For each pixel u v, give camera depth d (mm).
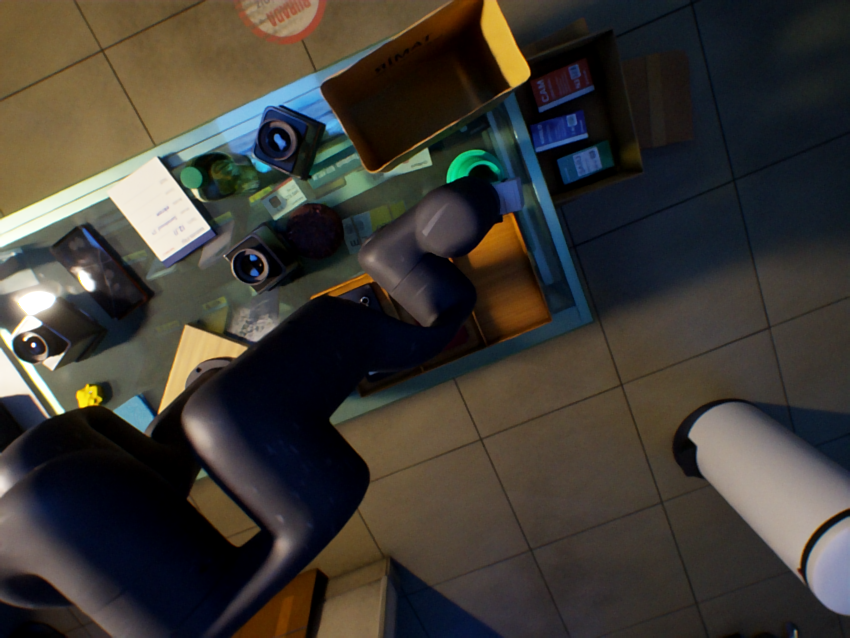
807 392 1972
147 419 877
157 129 1632
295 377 350
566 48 1233
